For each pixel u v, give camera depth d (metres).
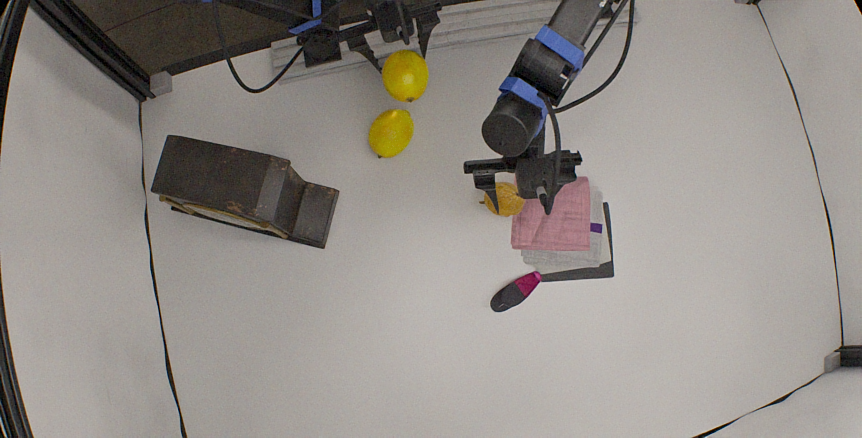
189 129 1.048
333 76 1.062
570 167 0.799
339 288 1.009
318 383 0.987
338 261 1.016
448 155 1.042
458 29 1.036
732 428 0.946
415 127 1.049
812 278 1.014
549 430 0.977
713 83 1.068
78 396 0.647
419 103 1.055
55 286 0.651
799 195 1.038
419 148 1.044
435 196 1.032
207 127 1.049
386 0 0.790
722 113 1.060
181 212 1.009
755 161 1.047
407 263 1.016
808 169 1.047
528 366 0.993
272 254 1.017
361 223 1.025
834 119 0.926
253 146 1.043
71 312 0.681
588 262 1.004
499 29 1.034
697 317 1.004
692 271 1.016
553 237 1.006
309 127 1.048
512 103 0.680
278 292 1.008
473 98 1.057
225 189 0.818
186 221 1.024
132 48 2.045
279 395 0.983
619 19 1.042
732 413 0.978
